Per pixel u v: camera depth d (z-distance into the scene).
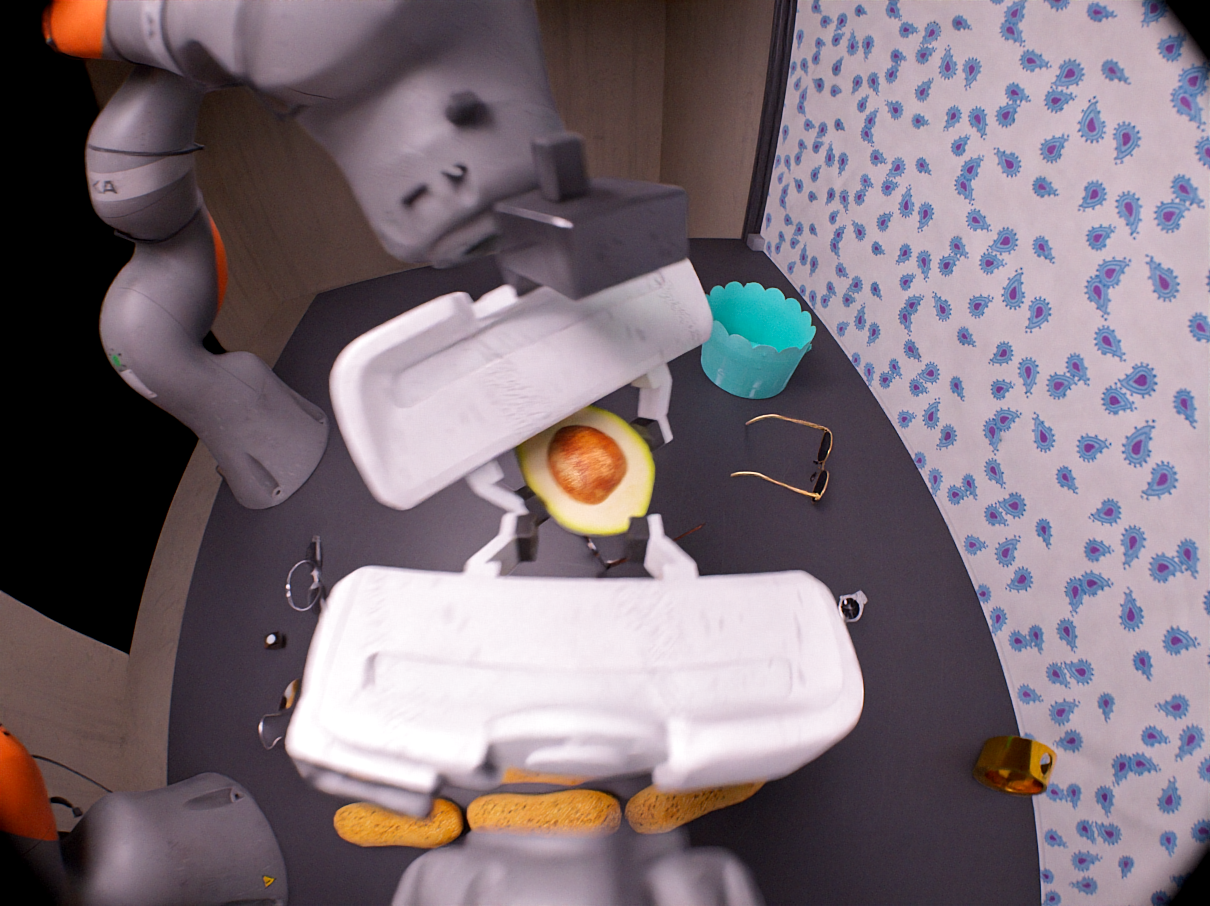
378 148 0.114
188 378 0.359
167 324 0.304
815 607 0.138
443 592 0.141
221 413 0.431
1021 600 0.361
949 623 0.431
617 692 0.116
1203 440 0.108
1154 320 0.150
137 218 0.198
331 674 0.106
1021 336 0.343
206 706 0.350
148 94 0.120
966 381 0.456
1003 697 0.350
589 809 0.304
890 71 0.383
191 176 0.240
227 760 0.311
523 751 0.102
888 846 0.270
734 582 0.151
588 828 0.292
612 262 0.099
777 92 0.684
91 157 0.111
